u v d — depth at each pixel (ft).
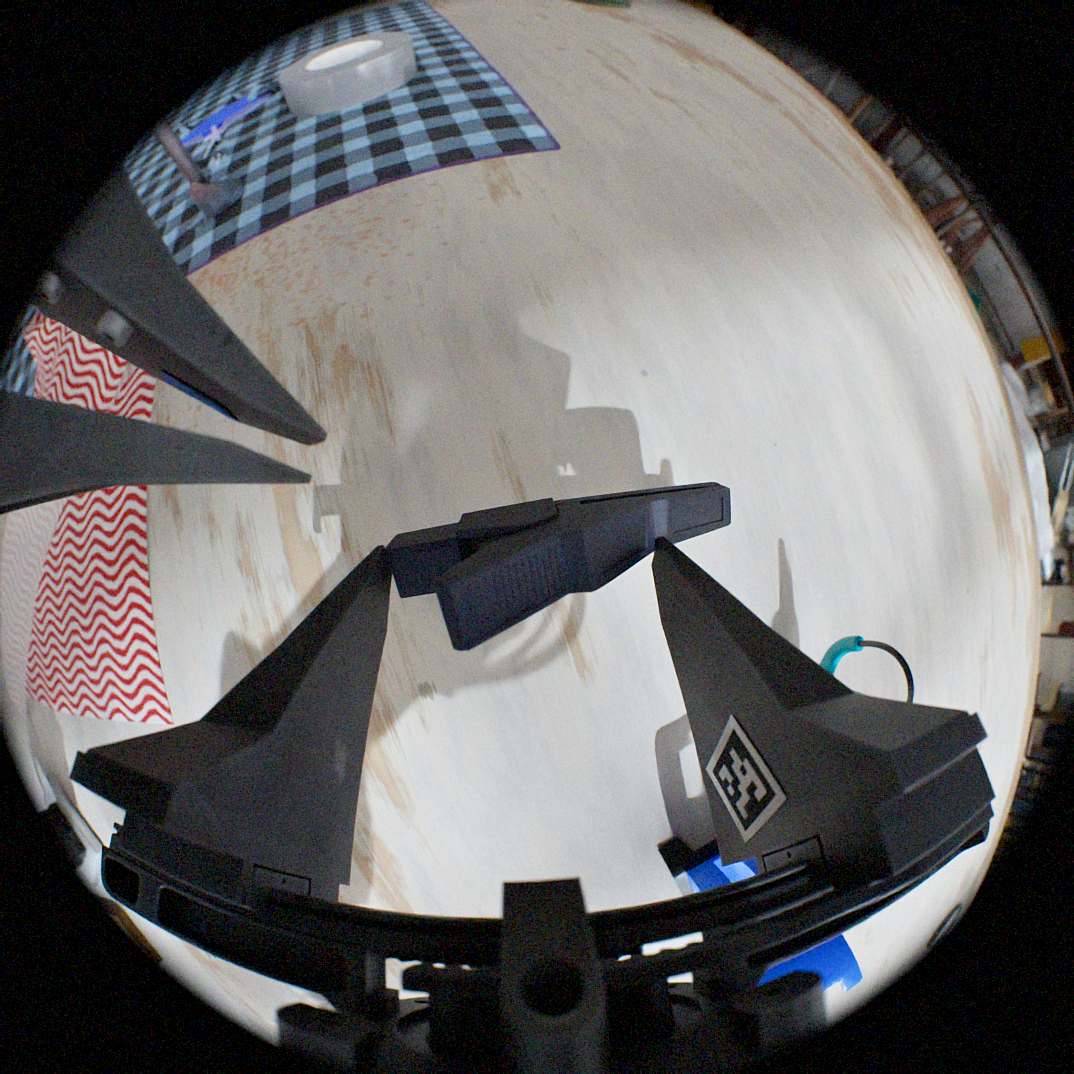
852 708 0.165
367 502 0.603
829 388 0.670
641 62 0.762
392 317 0.627
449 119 0.672
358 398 0.614
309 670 0.209
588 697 0.601
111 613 0.548
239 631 0.574
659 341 0.650
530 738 0.591
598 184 0.677
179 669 0.559
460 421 0.620
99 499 0.558
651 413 0.638
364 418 0.612
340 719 0.243
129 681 0.541
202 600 0.573
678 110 0.732
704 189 0.696
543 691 0.598
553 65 0.730
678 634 0.305
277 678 0.201
